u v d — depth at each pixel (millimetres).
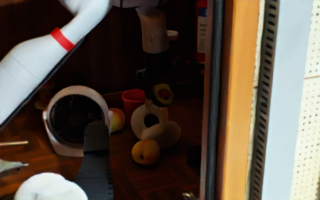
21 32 1742
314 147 1046
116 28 1918
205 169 1031
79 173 1430
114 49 1945
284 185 992
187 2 1988
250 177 1010
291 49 879
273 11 860
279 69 885
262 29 894
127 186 1578
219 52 895
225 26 874
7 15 1691
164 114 1725
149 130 1738
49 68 1207
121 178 1615
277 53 871
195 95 2143
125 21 1921
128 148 1773
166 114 1728
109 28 1907
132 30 1945
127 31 1938
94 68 1943
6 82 1176
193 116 1981
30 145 1787
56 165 1678
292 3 846
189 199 1491
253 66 895
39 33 1789
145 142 1645
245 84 903
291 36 870
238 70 887
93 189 1403
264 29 891
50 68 1210
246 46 875
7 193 1543
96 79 1962
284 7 843
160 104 1643
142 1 1402
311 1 859
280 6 839
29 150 1758
